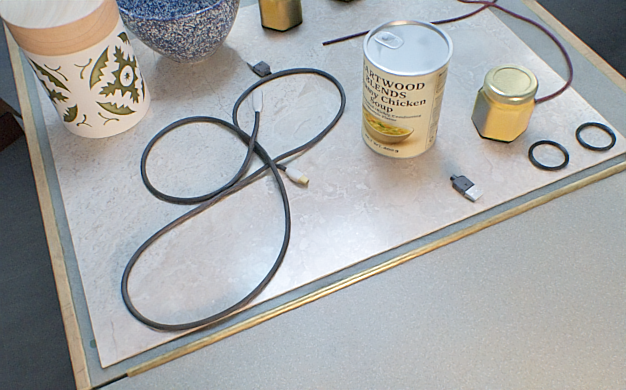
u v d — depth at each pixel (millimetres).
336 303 493
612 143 581
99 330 481
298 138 603
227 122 609
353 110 625
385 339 473
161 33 598
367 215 543
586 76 651
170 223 537
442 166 575
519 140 593
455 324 479
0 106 1849
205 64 677
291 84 652
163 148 600
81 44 519
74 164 591
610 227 531
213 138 607
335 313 488
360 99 635
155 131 615
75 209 557
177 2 697
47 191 575
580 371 453
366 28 708
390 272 510
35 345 1475
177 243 530
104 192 568
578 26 2171
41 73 547
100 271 515
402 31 534
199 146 600
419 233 529
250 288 500
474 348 466
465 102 628
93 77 551
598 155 578
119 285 506
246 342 475
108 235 538
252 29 714
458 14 720
